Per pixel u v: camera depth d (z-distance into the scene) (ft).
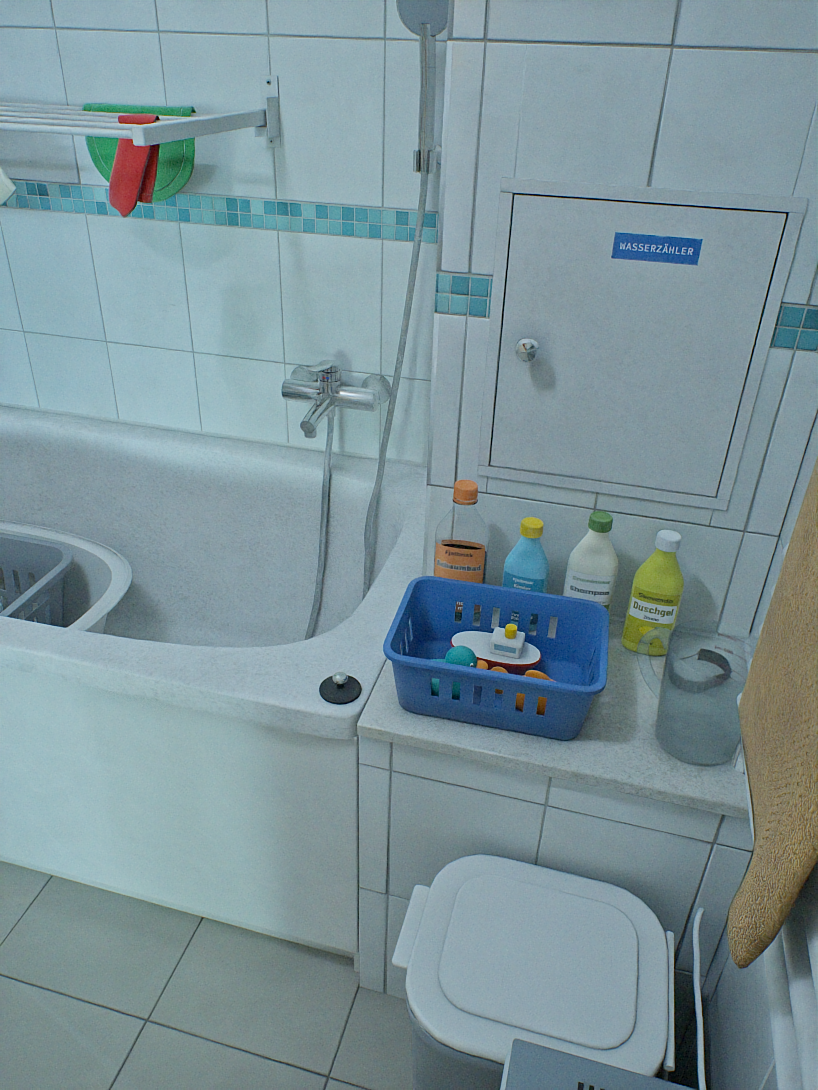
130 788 4.123
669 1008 3.010
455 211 3.327
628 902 3.353
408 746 3.414
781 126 2.899
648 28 2.859
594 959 3.116
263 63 4.550
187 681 3.603
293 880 4.147
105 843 4.427
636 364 3.433
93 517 6.182
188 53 4.626
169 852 4.311
